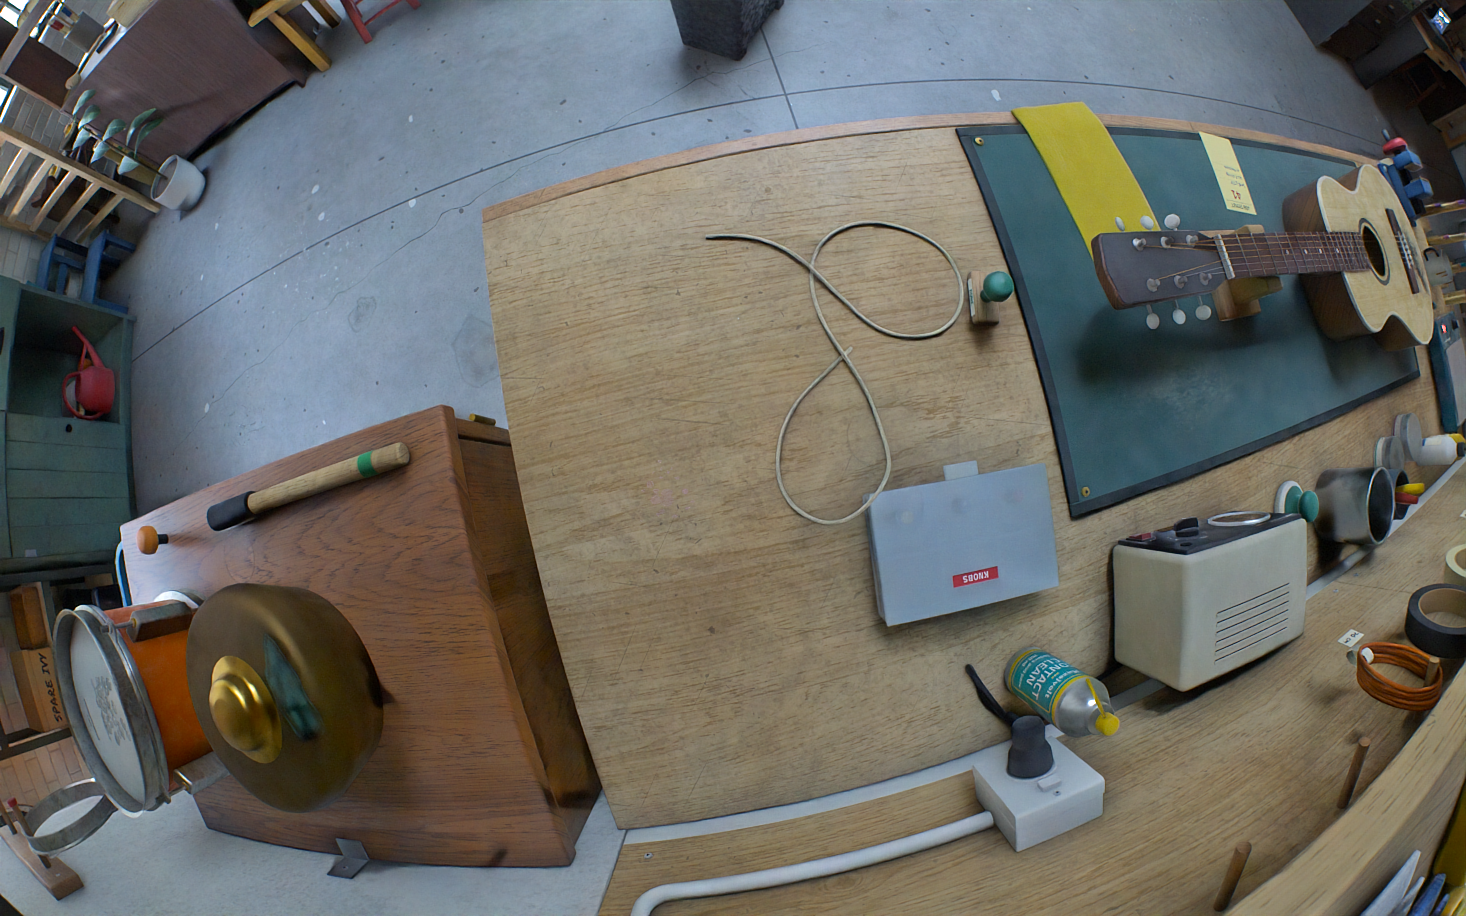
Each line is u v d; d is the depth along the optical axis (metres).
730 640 0.488
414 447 0.436
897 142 0.504
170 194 1.239
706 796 0.483
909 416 0.494
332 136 1.403
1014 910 0.248
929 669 0.486
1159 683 0.472
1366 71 1.320
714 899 0.337
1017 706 0.484
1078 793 0.301
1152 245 0.409
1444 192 1.392
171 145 1.234
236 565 0.433
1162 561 0.396
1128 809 0.295
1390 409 0.490
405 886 0.384
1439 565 0.293
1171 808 0.272
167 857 0.326
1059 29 1.401
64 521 0.946
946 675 0.486
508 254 0.502
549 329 0.499
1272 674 0.351
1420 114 1.420
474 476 0.486
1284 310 0.491
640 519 0.493
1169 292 0.408
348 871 0.392
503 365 0.498
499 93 1.399
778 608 0.489
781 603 0.489
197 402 1.374
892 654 0.487
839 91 1.390
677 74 1.395
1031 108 0.502
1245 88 1.398
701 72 1.395
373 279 1.380
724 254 0.501
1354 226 0.410
